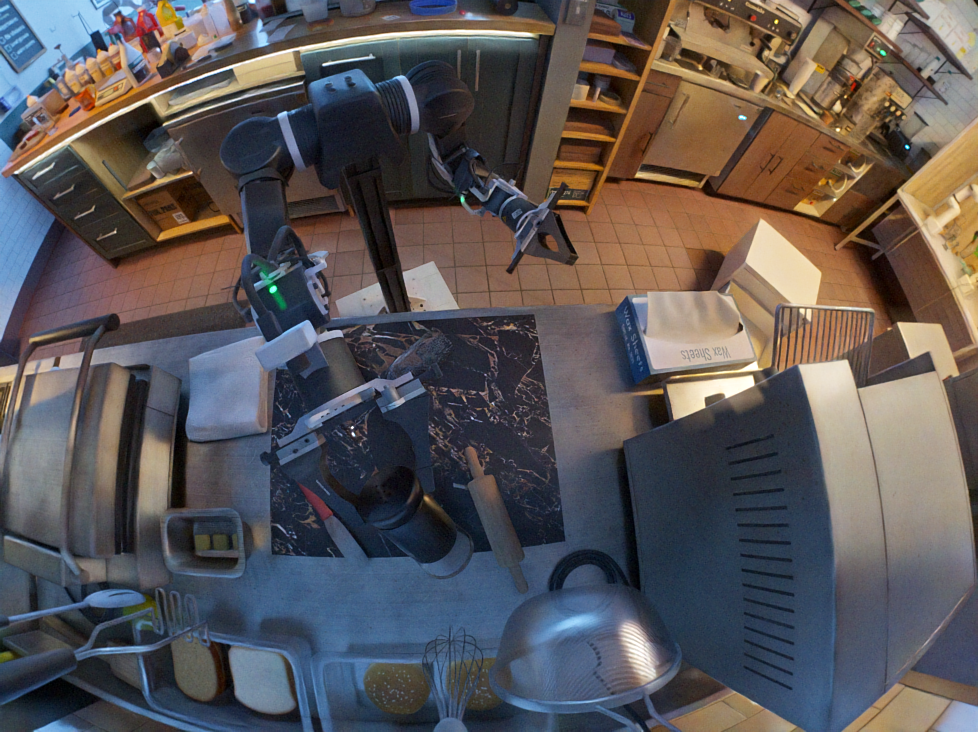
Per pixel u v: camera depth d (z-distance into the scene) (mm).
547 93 1197
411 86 461
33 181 863
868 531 172
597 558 503
